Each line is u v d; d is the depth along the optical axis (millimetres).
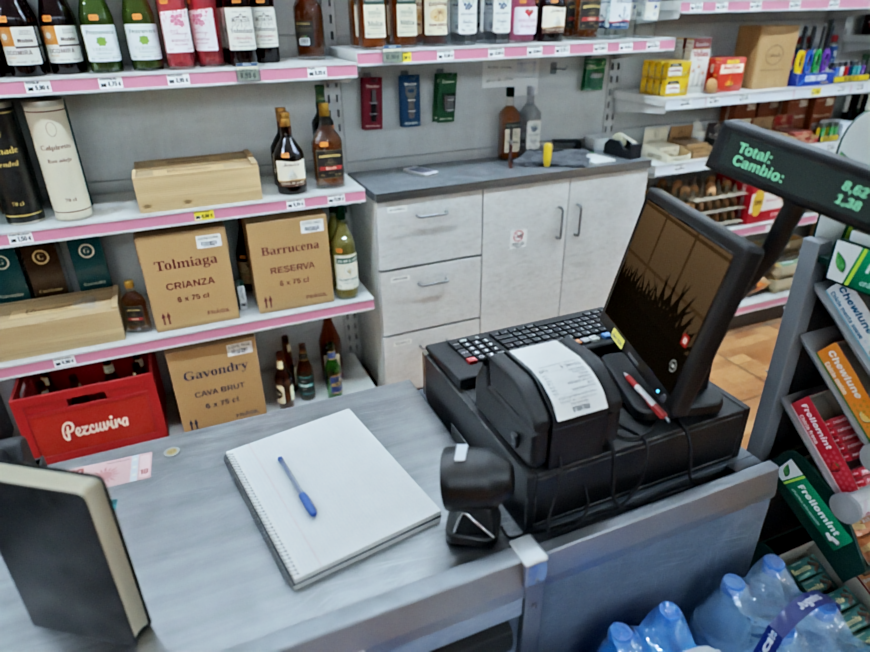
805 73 2594
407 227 2147
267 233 1967
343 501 893
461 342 1146
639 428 944
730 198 2764
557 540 871
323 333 2361
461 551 833
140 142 2001
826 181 737
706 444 983
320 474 945
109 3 1819
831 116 3060
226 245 1935
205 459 1010
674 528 943
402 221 2130
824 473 1031
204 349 2033
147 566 818
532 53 2057
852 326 950
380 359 2395
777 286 3078
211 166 1899
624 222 2519
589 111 2607
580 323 1202
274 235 1978
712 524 990
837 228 983
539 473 857
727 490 966
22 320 1833
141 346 1928
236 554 834
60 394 1913
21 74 1573
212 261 1938
